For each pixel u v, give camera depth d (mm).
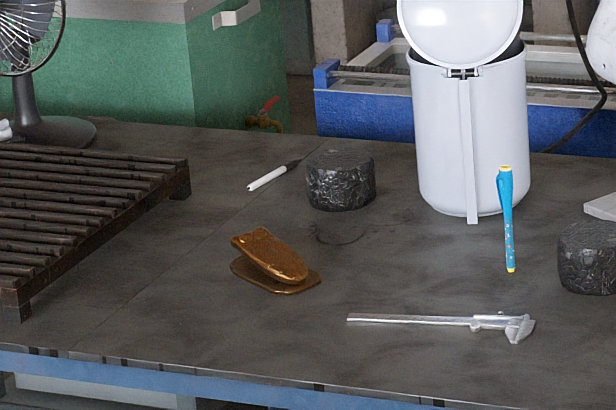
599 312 2217
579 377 2059
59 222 2463
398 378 2081
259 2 3385
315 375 2100
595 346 2131
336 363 2126
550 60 3201
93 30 3261
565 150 2940
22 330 2260
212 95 3294
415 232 2489
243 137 2901
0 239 2422
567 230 2306
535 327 2188
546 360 2104
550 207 2548
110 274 2410
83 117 3006
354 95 3048
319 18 5698
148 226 2564
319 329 2216
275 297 2312
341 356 2143
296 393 2122
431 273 2356
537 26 5446
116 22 3239
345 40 5690
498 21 2415
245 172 2749
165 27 3206
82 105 3315
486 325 2188
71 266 2378
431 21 2416
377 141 2848
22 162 2673
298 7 5692
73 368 2229
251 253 2364
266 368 2124
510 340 2150
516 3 2427
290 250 2375
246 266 2398
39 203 2510
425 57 2439
